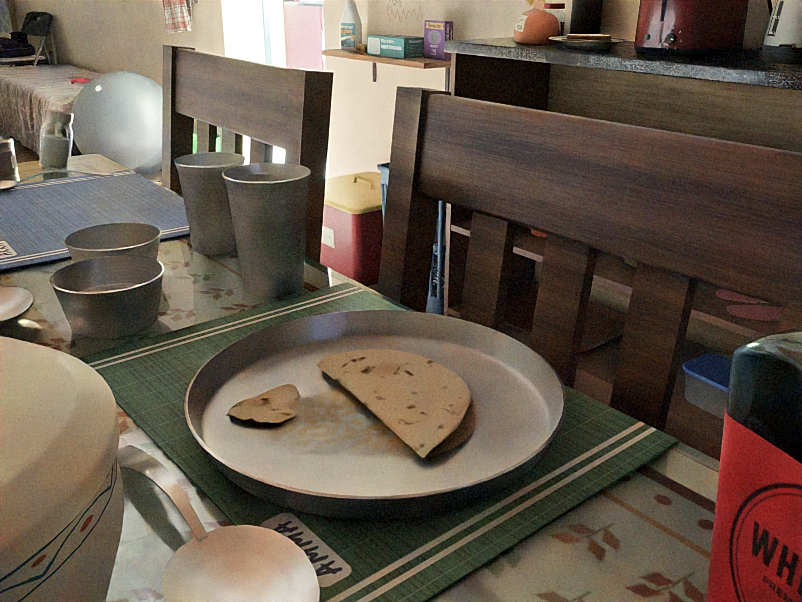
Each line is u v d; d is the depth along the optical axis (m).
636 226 0.551
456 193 0.686
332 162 3.463
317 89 0.856
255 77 0.945
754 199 0.484
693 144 0.510
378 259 2.793
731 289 0.503
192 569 0.381
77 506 0.271
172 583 0.370
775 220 0.475
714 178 0.502
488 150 0.651
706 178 0.506
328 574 0.382
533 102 2.367
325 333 0.623
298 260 0.717
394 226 0.750
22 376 0.316
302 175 0.724
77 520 0.279
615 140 0.555
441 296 2.624
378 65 3.043
